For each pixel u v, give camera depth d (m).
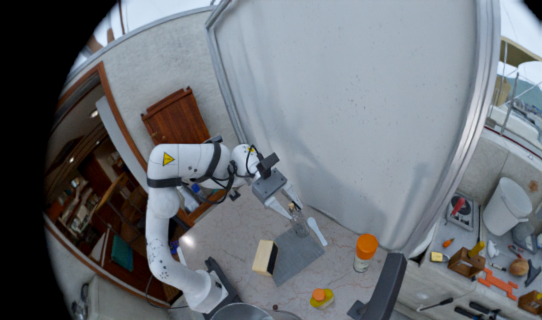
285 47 0.307
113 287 0.435
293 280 0.523
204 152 0.291
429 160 0.278
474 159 0.654
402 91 0.236
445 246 0.581
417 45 0.158
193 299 0.357
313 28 0.236
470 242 0.574
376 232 0.574
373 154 0.369
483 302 0.399
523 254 0.399
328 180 0.574
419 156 0.288
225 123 1.056
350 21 0.184
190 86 0.707
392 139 0.319
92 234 0.859
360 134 0.353
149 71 0.422
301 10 0.210
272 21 0.256
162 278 0.251
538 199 0.376
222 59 0.491
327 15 0.195
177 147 0.243
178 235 1.719
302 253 0.596
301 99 0.406
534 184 0.385
